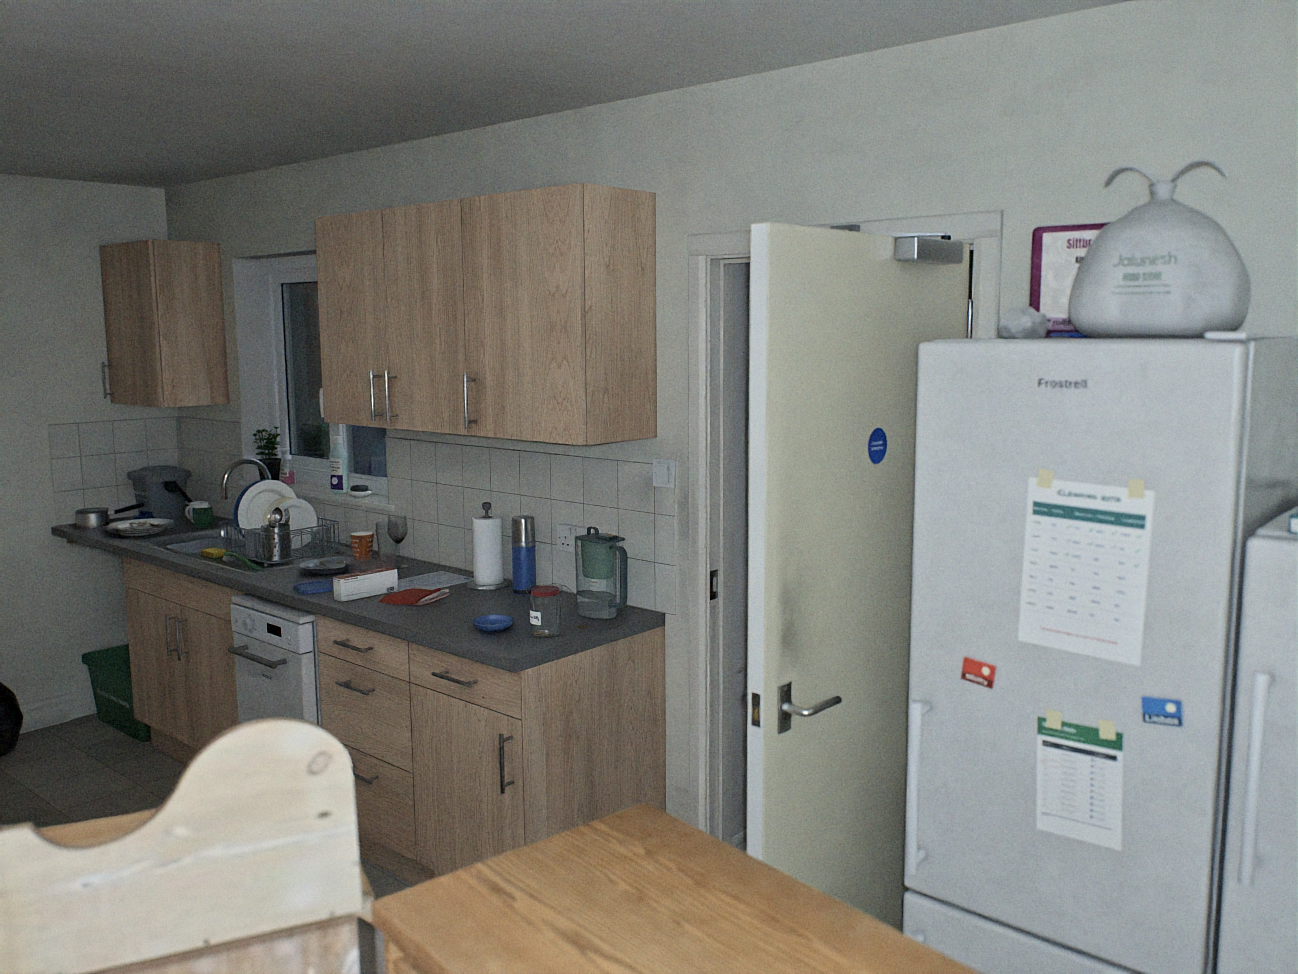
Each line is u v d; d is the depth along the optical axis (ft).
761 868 5.255
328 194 14.048
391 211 11.500
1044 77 7.947
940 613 6.726
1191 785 5.856
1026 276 8.191
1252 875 5.533
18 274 15.487
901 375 7.866
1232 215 7.239
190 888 4.830
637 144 10.553
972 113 8.330
